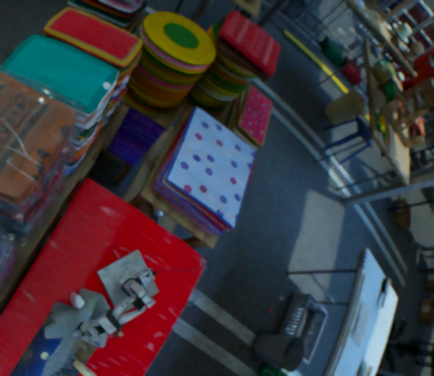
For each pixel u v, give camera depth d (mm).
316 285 1620
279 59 1716
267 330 1614
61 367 903
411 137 832
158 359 1619
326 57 1726
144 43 639
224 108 910
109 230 922
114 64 565
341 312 1603
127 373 902
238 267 1636
